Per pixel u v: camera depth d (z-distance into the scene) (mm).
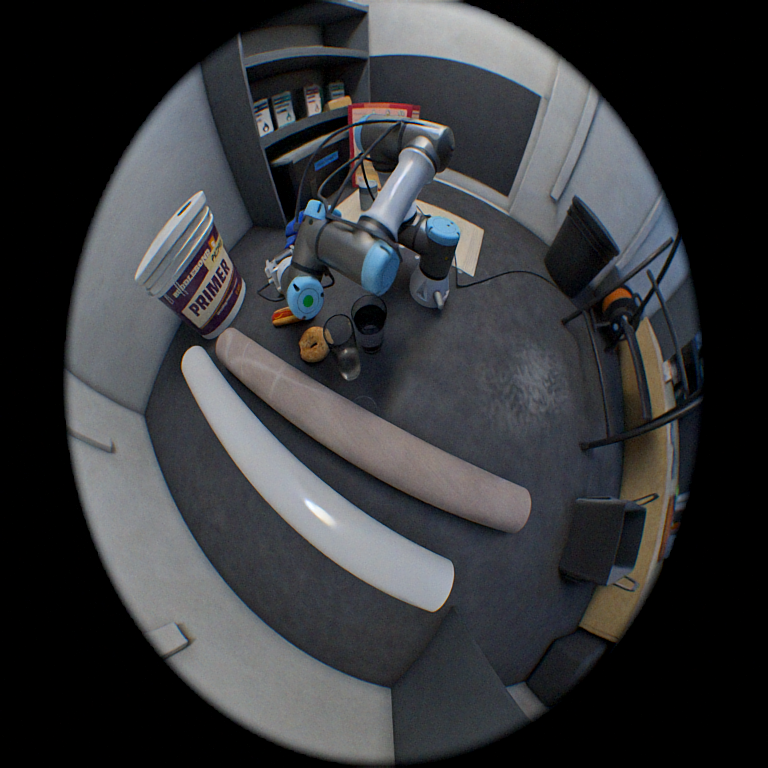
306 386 374
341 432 343
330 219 229
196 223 262
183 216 206
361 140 211
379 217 202
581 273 486
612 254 303
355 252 212
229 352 393
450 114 522
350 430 343
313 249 241
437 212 727
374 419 367
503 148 535
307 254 249
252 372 377
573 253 473
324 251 232
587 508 291
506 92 255
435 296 502
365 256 209
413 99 515
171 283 266
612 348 525
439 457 340
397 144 195
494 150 575
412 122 163
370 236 208
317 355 467
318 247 233
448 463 334
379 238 205
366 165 679
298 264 255
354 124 166
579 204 332
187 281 311
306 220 227
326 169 638
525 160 512
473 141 598
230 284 479
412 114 421
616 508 178
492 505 299
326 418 349
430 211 727
